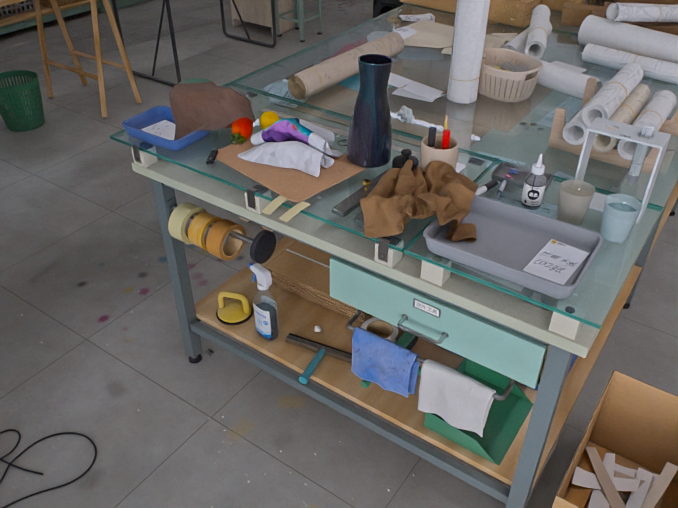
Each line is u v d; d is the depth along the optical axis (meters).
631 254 1.364
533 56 1.961
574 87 1.862
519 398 1.750
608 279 1.294
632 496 1.663
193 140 1.640
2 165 3.242
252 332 1.964
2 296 2.406
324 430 1.909
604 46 2.209
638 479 1.666
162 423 1.927
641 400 1.702
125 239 2.714
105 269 2.544
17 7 4.946
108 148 3.400
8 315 2.319
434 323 1.370
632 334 2.252
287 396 2.015
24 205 2.932
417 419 1.695
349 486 1.756
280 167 1.541
